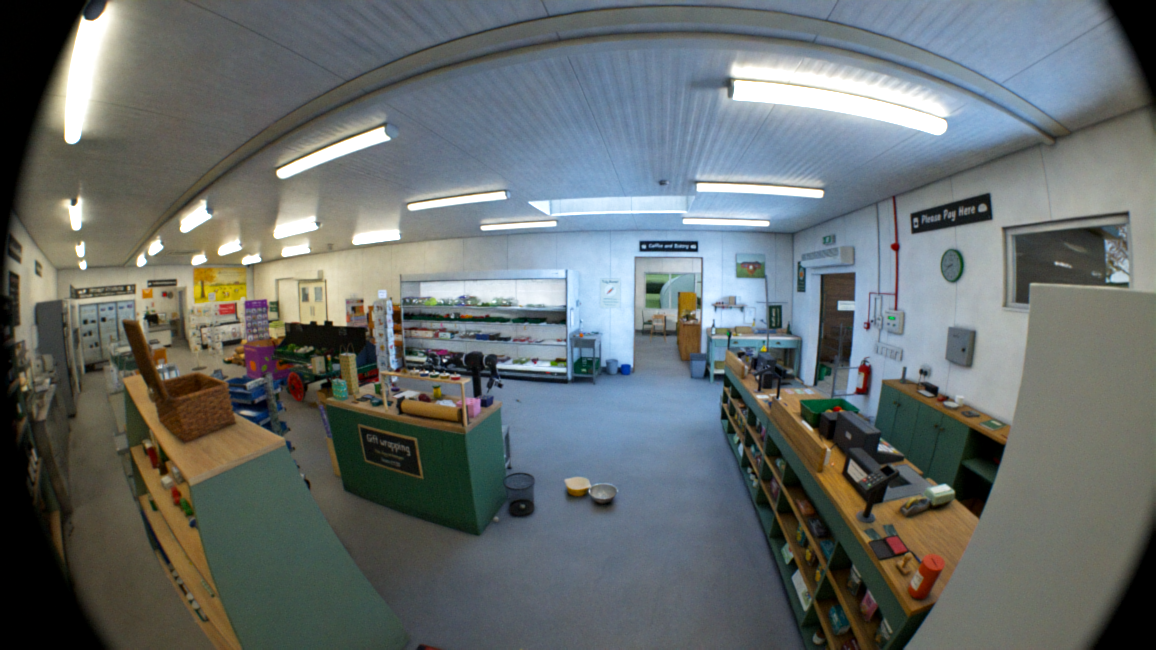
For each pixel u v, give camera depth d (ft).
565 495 9.358
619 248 23.270
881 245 11.117
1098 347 0.564
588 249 23.633
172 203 6.264
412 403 7.406
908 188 8.713
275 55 2.873
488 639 4.297
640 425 14.659
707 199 13.964
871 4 2.374
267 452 2.461
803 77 4.505
